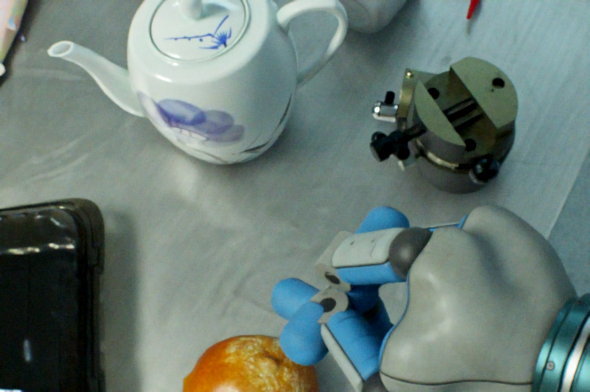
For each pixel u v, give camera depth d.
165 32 0.543
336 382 0.572
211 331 0.599
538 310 0.289
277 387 0.518
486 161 0.549
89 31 0.743
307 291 0.428
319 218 0.629
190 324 0.604
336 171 0.645
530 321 0.287
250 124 0.574
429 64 0.680
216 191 0.650
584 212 1.490
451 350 0.286
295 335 0.351
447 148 0.553
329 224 0.626
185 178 0.659
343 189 0.638
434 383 0.290
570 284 0.310
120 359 0.597
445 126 0.549
